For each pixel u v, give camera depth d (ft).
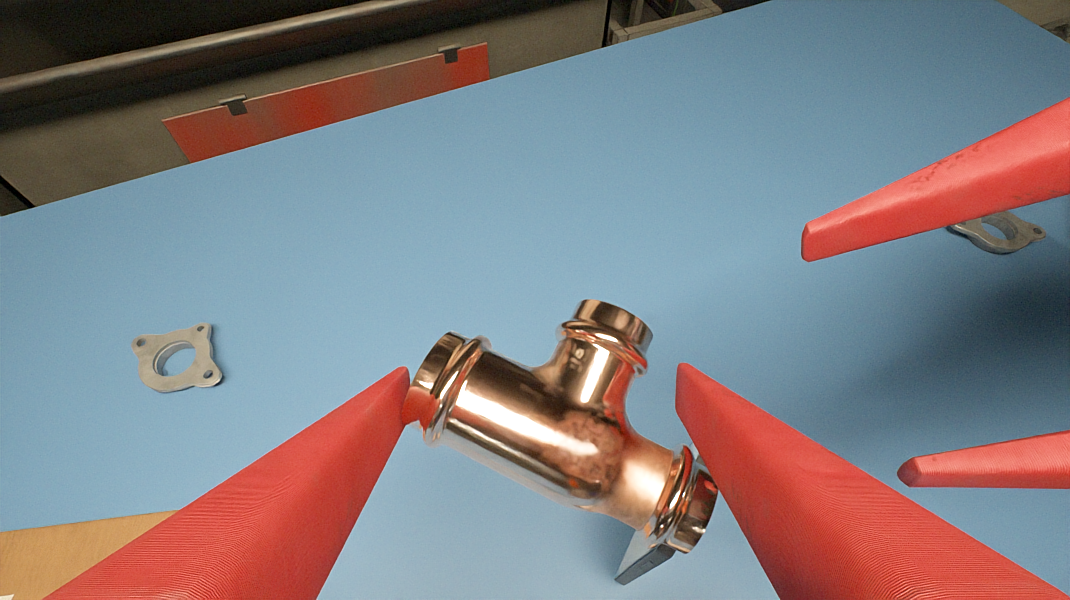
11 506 1.380
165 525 0.263
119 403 1.531
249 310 1.701
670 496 0.450
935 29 2.587
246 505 0.280
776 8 2.667
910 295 1.763
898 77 2.383
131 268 1.781
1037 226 1.859
